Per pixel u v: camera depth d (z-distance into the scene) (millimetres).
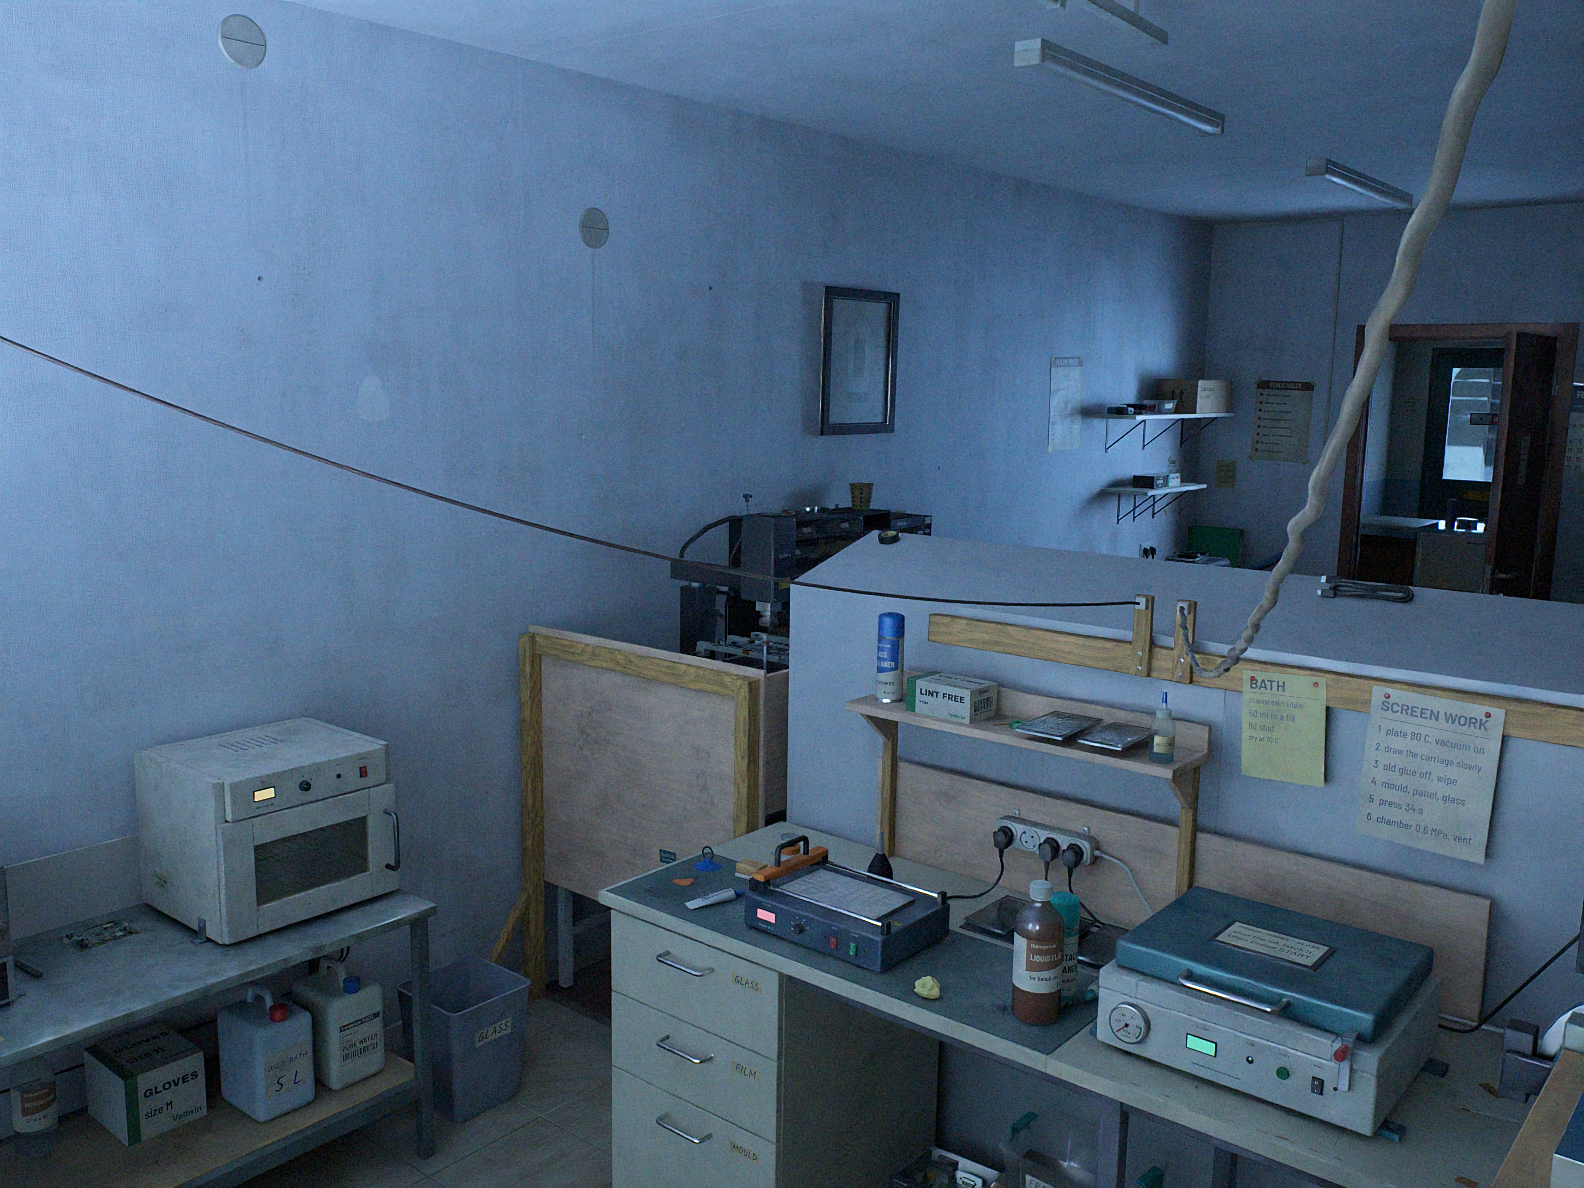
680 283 4151
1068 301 6053
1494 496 5698
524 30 3307
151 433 2949
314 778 2894
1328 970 2052
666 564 4244
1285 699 2447
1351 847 2436
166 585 3013
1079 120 4344
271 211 3104
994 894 2819
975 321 5474
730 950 2577
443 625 3609
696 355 4242
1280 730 2459
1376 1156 1885
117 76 2810
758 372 4479
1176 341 6985
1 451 2720
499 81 3550
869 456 5016
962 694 2712
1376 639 2462
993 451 5698
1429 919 2309
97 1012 2516
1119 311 6449
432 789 3642
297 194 3149
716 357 4314
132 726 2990
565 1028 3765
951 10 3065
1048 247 5861
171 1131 2874
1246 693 2492
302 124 3139
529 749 3799
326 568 3318
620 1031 2820
